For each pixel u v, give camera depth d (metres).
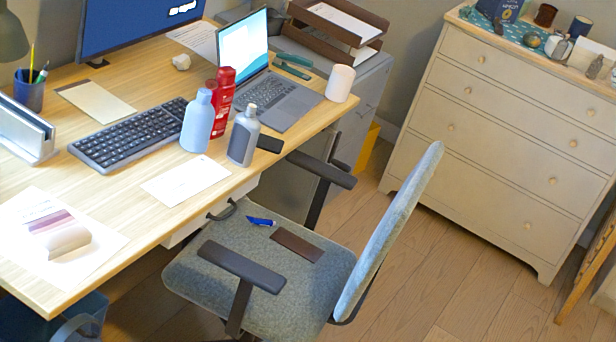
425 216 3.445
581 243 3.587
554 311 3.134
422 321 2.870
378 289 2.951
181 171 1.972
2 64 2.090
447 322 2.903
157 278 2.682
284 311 2.040
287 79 2.523
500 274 3.241
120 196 1.829
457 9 3.089
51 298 1.518
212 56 2.533
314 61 2.808
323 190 2.339
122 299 2.559
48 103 2.063
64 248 1.612
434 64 3.133
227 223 2.278
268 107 2.339
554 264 3.201
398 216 1.709
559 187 3.061
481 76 3.050
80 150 1.899
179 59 2.386
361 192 3.463
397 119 3.850
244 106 2.305
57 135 1.958
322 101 2.489
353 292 1.846
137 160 1.963
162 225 1.785
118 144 1.960
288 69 2.599
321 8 2.984
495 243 3.306
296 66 2.645
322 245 2.312
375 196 3.467
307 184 2.993
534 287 3.231
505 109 3.051
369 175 3.598
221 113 2.083
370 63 2.926
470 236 3.411
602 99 2.844
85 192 1.807
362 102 2.943
